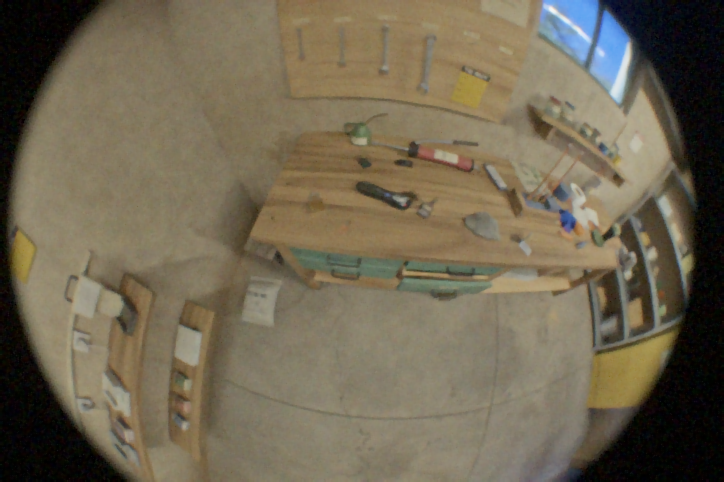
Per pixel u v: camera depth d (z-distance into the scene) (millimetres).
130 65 218
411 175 715
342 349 1102
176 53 411
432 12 331
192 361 604
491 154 829
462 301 1238
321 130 904
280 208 638
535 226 582
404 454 625
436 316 1196
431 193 665
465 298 1248
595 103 282
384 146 818
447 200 648
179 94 570
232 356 1026
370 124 843
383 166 742
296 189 683
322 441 714
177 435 314
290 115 835
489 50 388
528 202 584
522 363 886
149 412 278
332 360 1060
